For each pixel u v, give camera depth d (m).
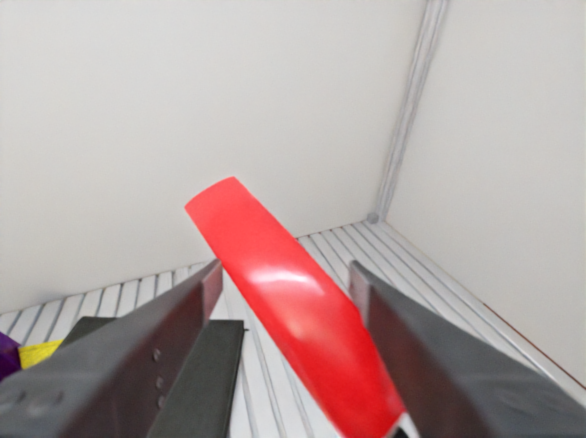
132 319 0.074
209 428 0.353
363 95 0.575
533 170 0.426
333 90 0.541
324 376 0.103
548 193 0.414
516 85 0.424
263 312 0.119
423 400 0.065
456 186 0.564
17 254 0.480
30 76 0.357
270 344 0.480
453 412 0.054
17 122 0.379
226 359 0.431
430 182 0.627
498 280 0.520
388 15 0.499
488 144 0.484
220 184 0.171
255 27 0.427
